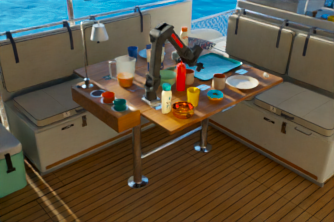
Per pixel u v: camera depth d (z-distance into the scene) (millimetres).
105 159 2987
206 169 2895
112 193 2656
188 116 2072
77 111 2748
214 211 2520
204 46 3568
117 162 2956
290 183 2773
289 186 2745
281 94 2939
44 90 2959
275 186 2742
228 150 3110
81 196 2628
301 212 2529
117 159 2988
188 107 2169
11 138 2583
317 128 2590
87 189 2689
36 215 2478
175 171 2869
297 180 2803
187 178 2802
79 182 2752
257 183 2766
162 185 2732
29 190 2678
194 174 2842
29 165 2916
